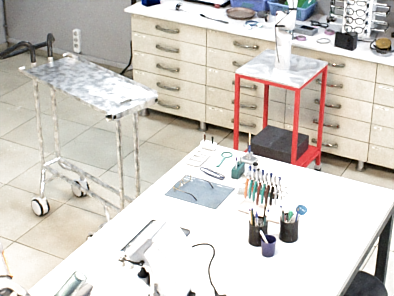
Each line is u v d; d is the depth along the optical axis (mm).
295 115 4678
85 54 6678
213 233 3316
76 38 6637
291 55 5013
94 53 6641
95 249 3166
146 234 2658
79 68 4422
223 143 5629
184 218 3405
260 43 5267
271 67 4821
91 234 4376
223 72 5467
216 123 5650
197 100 5642
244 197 3472
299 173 3802
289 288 3013
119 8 6368
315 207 3539
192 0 5770
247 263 3142
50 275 2997
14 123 5726
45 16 6708
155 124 5835
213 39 5401
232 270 3096
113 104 4033
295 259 3183
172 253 2698
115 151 5440
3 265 2715
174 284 2711
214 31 5374
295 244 3276
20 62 6739
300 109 5333
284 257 3191
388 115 5090
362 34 5231
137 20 5593
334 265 3159
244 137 5727
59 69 4396
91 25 6545
